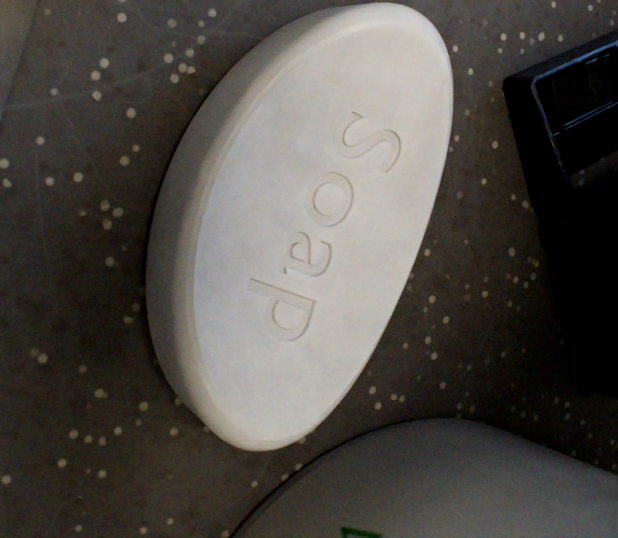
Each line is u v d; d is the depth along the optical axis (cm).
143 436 18.3
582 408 25.7
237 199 16.6
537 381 24.6
